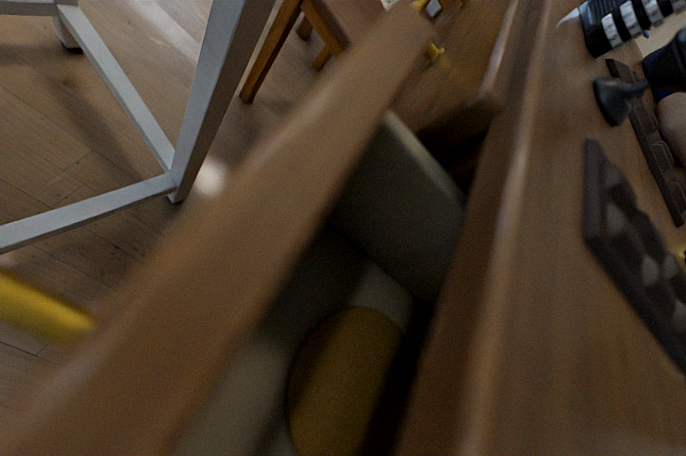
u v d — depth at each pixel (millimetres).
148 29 839
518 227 79
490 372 58
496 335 62
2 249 491
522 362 64
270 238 50
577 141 131
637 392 97
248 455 136
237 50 339
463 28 226
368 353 179
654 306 120
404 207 150
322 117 64
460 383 59
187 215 776
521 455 56
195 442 126
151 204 736
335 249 190
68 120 687
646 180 200
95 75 739
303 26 1126
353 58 75
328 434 153
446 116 132
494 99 120
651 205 188
